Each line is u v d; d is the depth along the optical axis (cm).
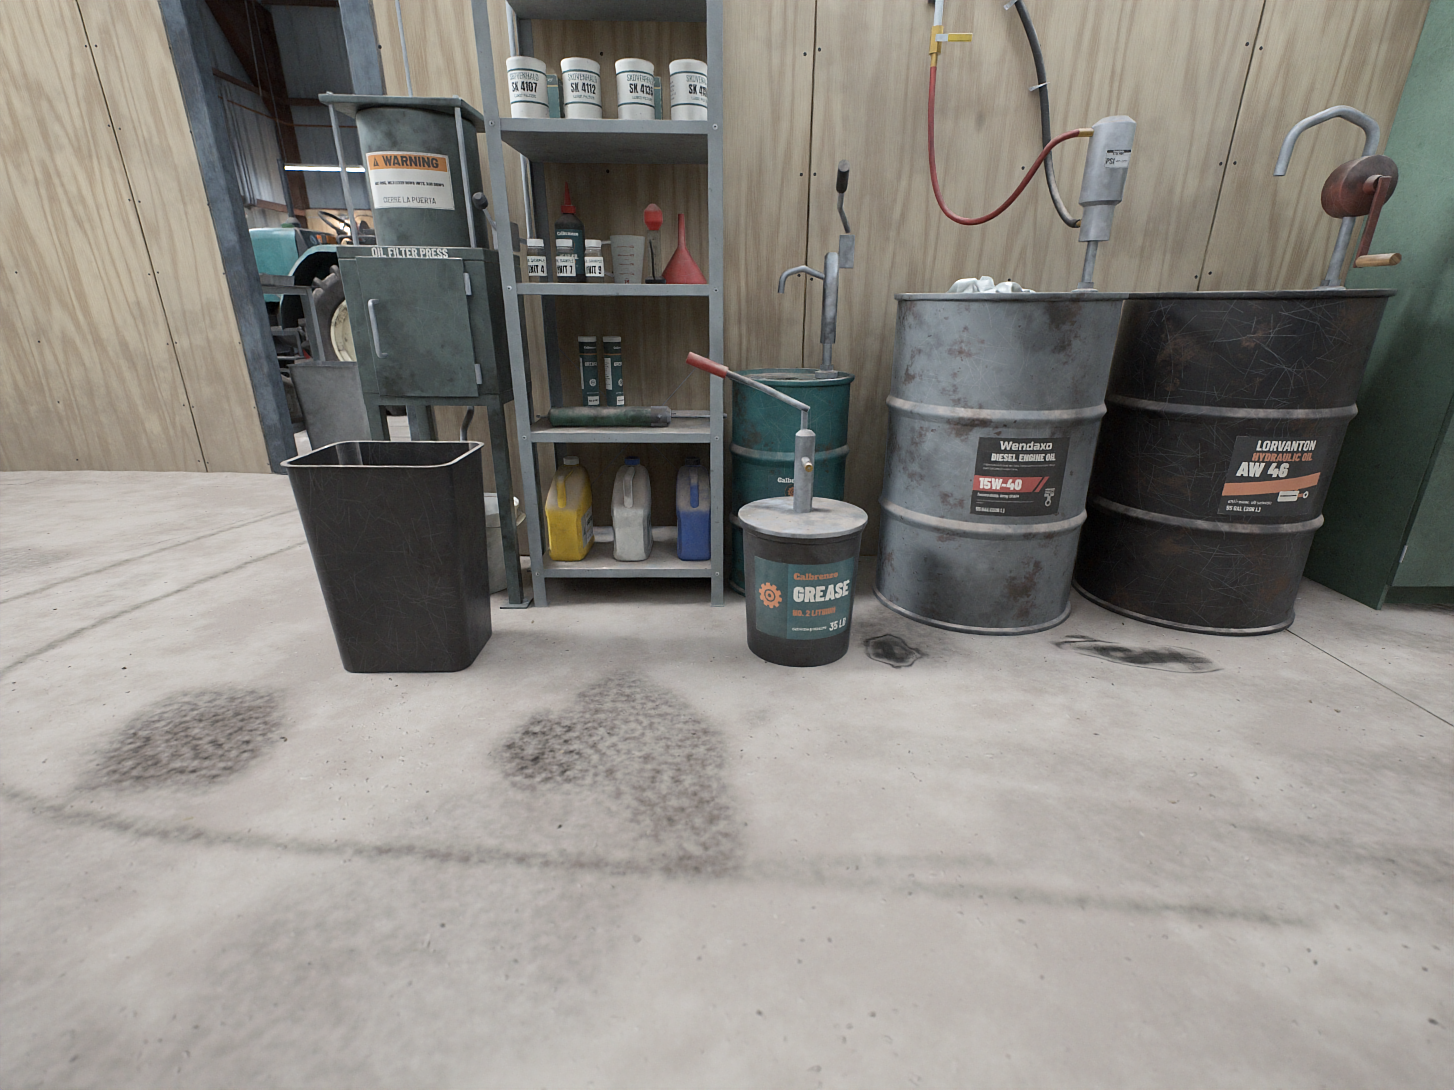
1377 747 147.6
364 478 154.8
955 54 201.3
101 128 310.2
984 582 190.0
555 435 193.6
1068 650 186.0
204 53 307.2
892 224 215.5
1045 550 188.2
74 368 343.0
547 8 189.2
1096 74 203.5
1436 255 195.4
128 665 177.2
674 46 199.8
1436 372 194.8
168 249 326.0
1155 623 200.2
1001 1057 87.0
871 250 217.9
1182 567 193.5
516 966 98.1
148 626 197.6
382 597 165.6
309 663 177.9
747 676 172.1
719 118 168.6
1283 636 194.8
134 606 210.1
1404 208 204.5
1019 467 178.7
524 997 93.9
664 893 109.8
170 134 311.0
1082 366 173.2
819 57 201.1
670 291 181.6
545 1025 90.3
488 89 166.2
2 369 342.9
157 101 307.0
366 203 1042.7
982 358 172.6
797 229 215.6
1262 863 117.1
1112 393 205.4
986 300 168.2
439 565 162.7
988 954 100.2
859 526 167.6
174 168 315.3
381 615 167.3
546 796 130.8
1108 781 136.0
